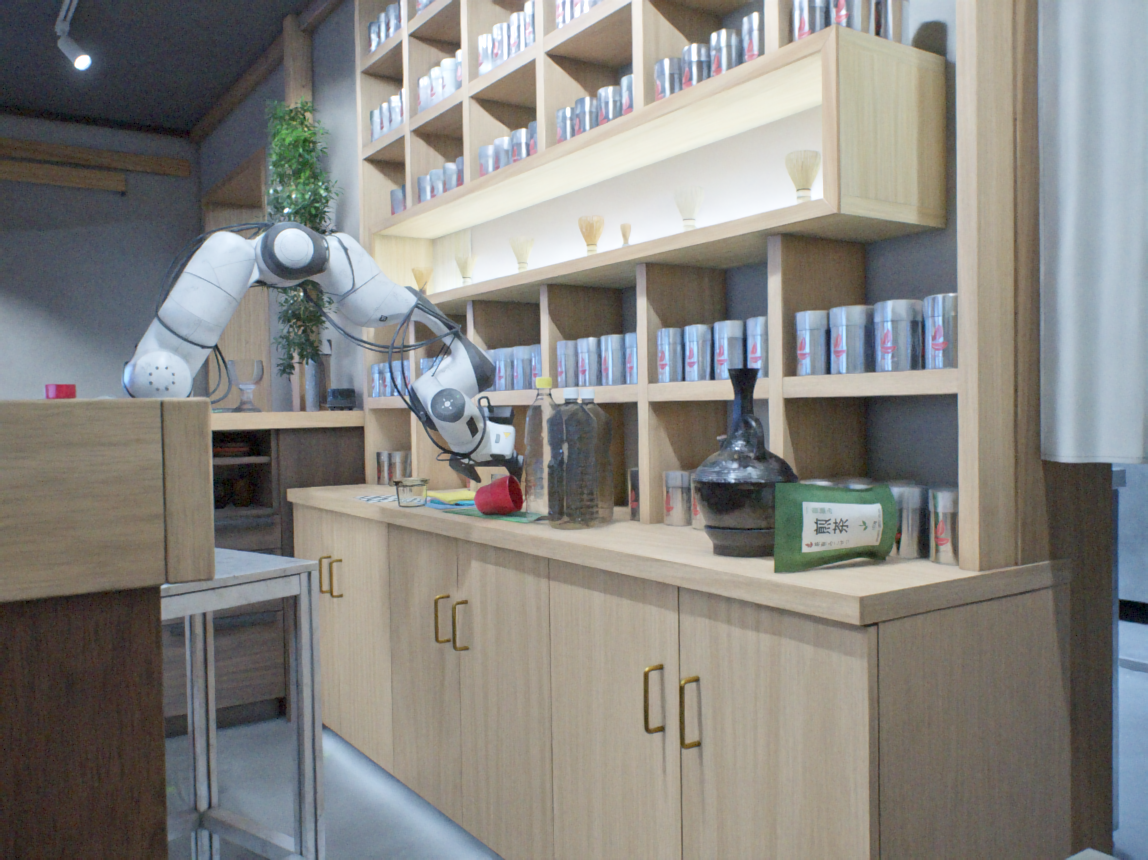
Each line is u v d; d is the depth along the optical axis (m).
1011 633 1.332
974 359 1.299
